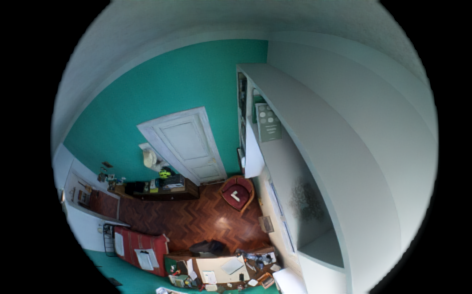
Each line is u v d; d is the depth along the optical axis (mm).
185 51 558
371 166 167
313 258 149
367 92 173
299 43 373
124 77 454
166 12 112
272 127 562
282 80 476
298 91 398
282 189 418
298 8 144
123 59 329
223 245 1686
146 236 1165
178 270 744
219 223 2029
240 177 1985
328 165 182
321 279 119
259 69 605
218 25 457
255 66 665
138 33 145
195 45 548
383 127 143
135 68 463
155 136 1153
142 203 2010
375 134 176
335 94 309
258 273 892
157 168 1259
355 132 251
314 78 389
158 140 1217
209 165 2124
